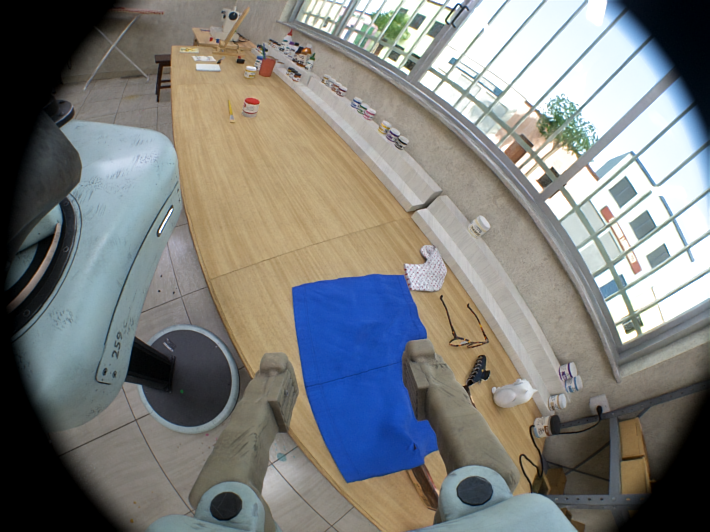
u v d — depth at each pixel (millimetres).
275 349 345
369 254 569
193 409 549
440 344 527
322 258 492
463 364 529
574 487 585
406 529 239
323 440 296
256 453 57
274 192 522
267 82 892
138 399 543
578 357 580
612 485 245
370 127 826
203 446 601
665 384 310
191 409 545
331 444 295
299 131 736
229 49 1009
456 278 709
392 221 695
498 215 693
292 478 699
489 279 702
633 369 422
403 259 624
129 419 475
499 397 476
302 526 564
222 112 593
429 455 353
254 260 408
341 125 850
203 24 1425
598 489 476
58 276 51
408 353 118
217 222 403
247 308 355
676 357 286
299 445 275
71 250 60
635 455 276
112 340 78
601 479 472
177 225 1029
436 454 359
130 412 493
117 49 878
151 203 114
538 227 588
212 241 378
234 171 492
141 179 106
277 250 446
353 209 633
